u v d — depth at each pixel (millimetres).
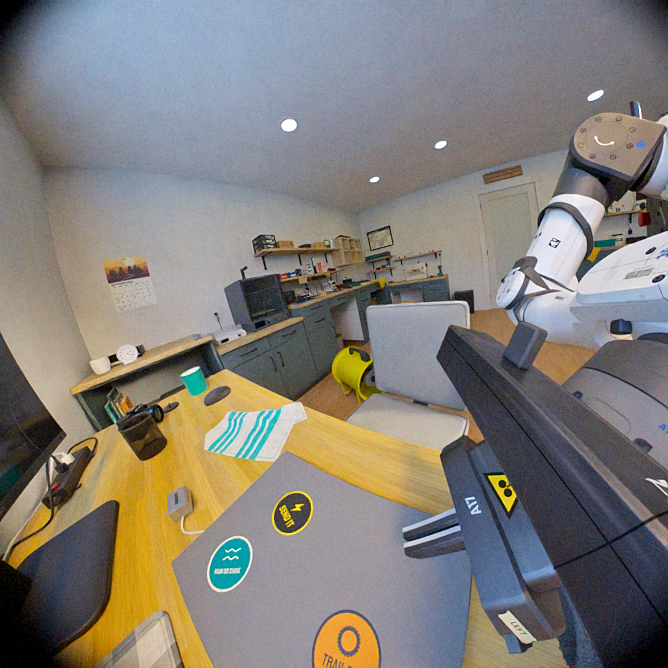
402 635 67
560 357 1230
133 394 999
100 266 863
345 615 85
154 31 310
